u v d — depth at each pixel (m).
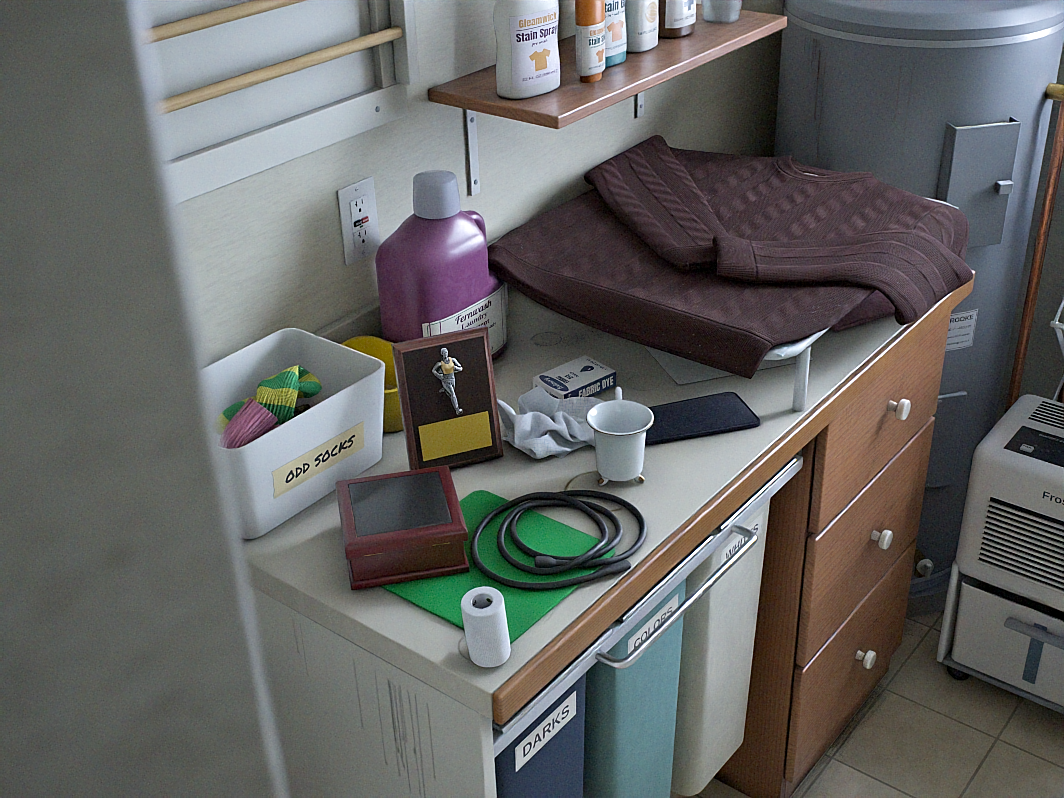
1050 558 2.273
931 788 2.324
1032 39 2.192
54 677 0.096
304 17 1.617
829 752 2.407
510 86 1.771
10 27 0.076
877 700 2.521
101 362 0.088
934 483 2.618
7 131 0.078
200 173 1.544
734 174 2.198
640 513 1.539
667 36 2.034
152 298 0.089
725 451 1.667
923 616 2.734
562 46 2.019
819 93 2.317
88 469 0.091
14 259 0.082
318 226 1.754
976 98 2.212
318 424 1.537
